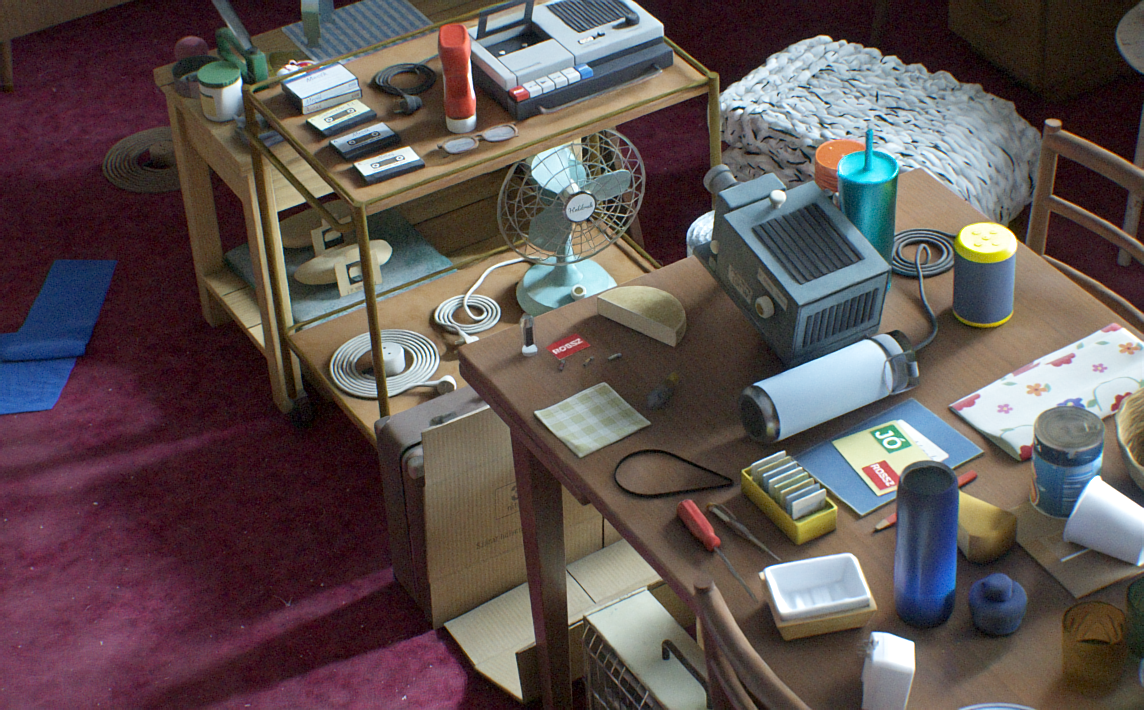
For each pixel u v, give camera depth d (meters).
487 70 4.311
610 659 3.973
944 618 3.187
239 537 4.582
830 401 3.471
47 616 4.447
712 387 3.599
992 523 3.269
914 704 3.096
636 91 4.340
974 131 5.005
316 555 4.533
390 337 4.664
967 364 3.607
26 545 4.597
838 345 3.626
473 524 4.256
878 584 3.264
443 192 5.192
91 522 4.637
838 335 3.609
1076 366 3.580
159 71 4.775
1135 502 3.360
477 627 4.343
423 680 4.273
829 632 3.201
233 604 4.445
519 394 3.611
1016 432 3.457
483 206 5.145
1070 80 5.539
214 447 4.786
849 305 3.574
